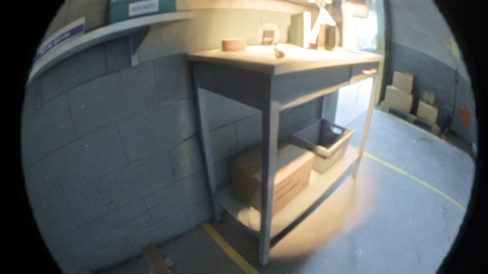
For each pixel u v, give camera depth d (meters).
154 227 1.029
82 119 0.616
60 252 0.556
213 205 1.217
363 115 2.789
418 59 2.611
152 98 0.811
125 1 0.355
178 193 1.073
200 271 0.967
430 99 2.295
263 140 0.654
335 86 0.825
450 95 2.185
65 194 0.610
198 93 0.892
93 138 0.675
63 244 0.591
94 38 0.332
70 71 0.509
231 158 1.249
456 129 2.211
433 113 2.200
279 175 0.982
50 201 0.535
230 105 1.106
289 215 1.037
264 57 0.601
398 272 0.764
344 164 1.396
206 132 0.994
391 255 0.902
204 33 0.853
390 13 2.671
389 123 2.558
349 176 1.641
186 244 1.127
